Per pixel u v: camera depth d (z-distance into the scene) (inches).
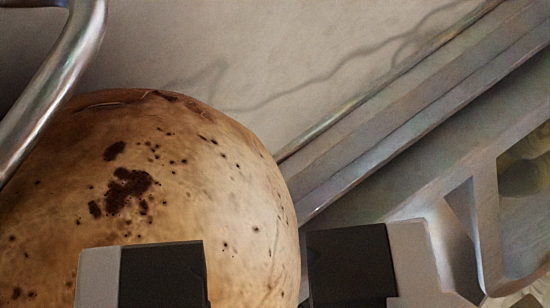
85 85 14.80
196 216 12.33
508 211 27.13
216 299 12.25
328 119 18.01
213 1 15.08
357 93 18.09
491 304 33.98
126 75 15.09
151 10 14.59
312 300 6.90
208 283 12.22
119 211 12.17
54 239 11.98
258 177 13.06
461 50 18.23
